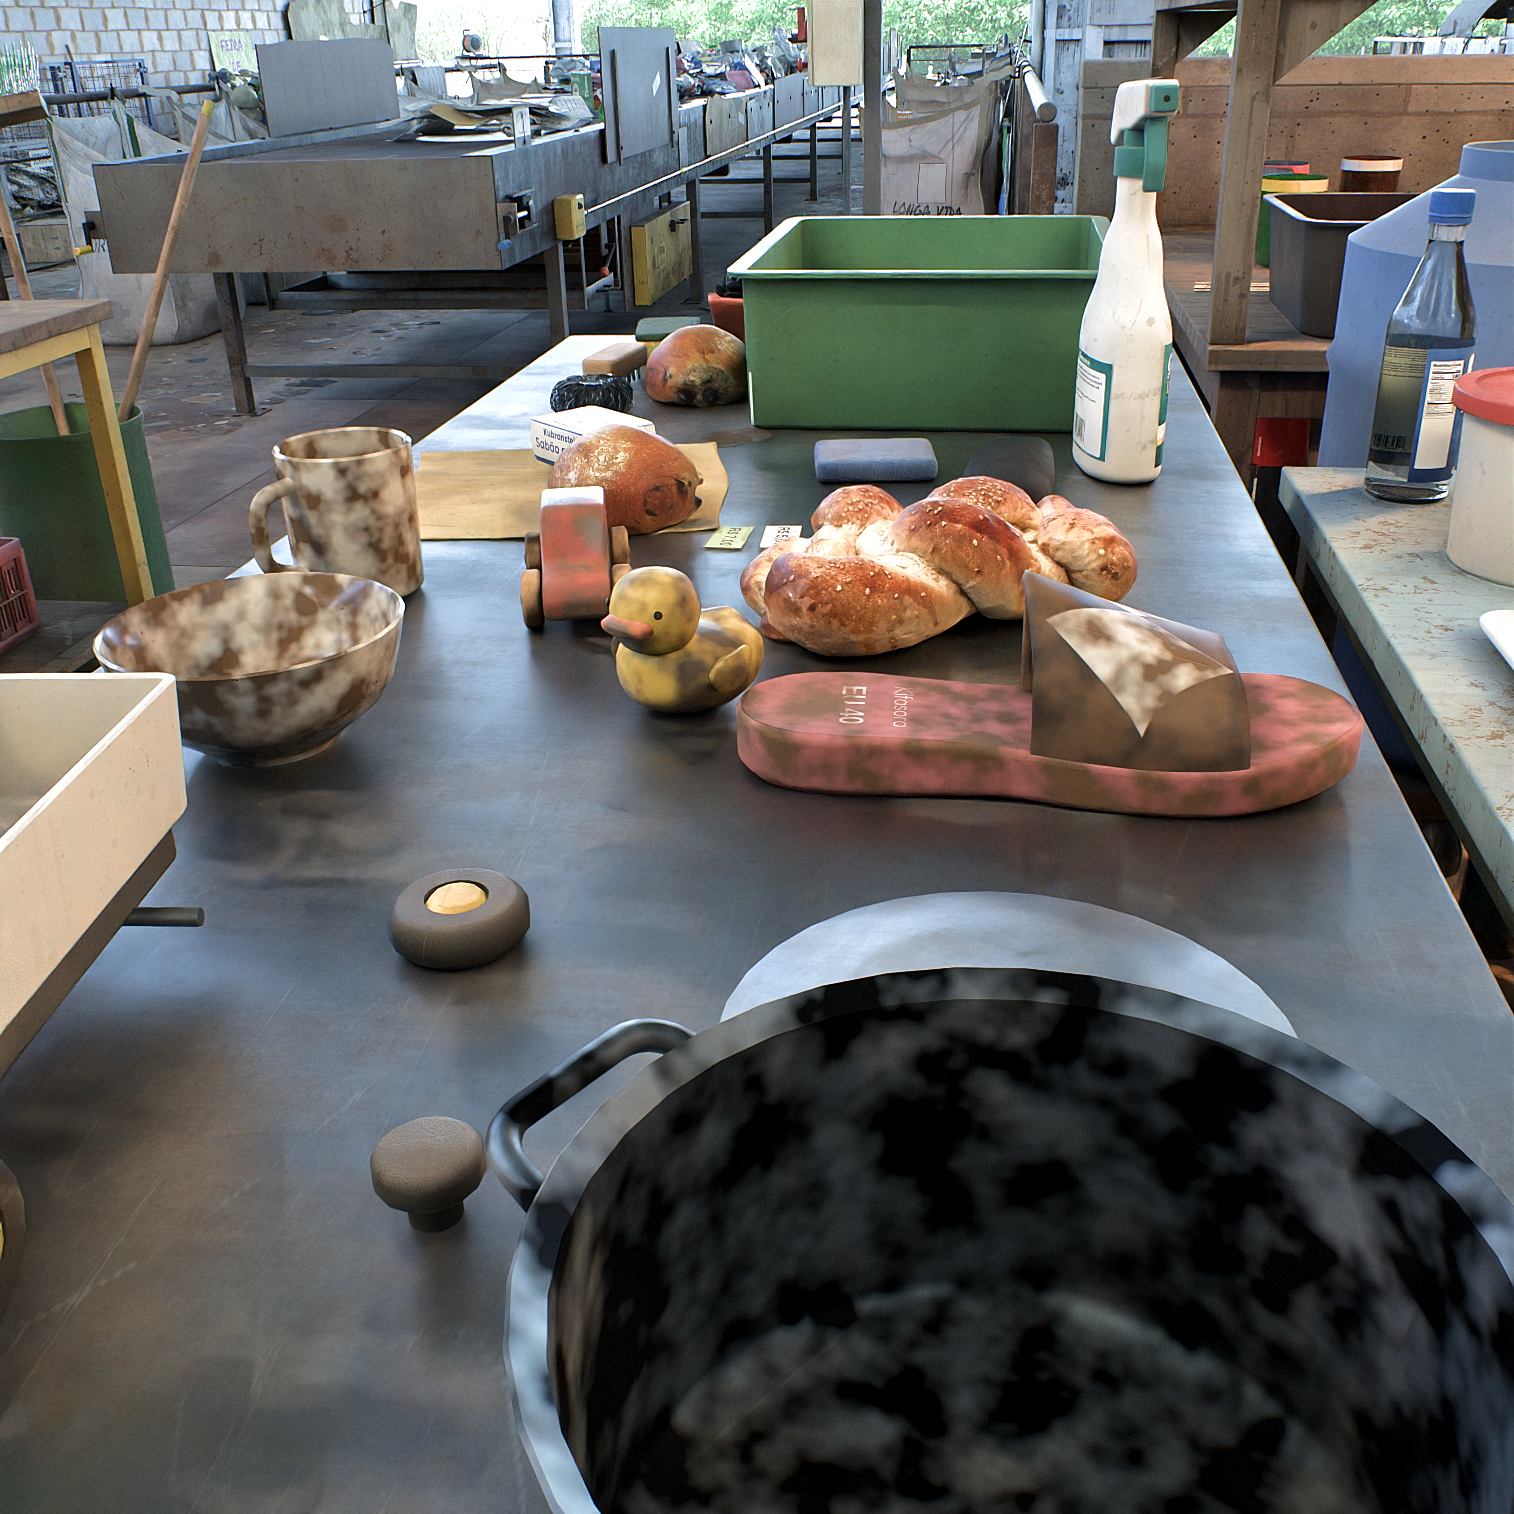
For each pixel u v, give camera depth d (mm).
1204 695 611
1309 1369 335
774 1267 363
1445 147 2734
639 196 5805
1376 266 1378
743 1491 334
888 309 1186
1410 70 2688
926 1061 353
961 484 828
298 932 559
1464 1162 287
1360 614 1004
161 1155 447
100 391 2520
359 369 5063
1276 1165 329
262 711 642
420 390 5479
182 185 2918
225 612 745
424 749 701
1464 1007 498
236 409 5186
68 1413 362
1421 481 1173
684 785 661
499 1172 314
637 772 674
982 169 5878
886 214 5923
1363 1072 469
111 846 485
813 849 606
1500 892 768
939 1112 360
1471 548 1025
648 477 976
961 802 640
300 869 601
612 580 912
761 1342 368
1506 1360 265
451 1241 412
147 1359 377
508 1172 313
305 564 869
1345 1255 317
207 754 680
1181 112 2777
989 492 822
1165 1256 360
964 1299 381
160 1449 352
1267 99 1670
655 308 7005
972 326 1183
